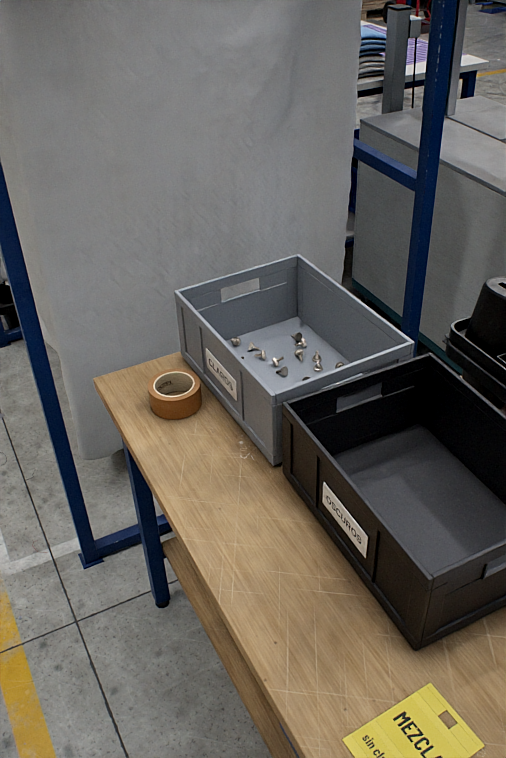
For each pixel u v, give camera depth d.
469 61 2.950
